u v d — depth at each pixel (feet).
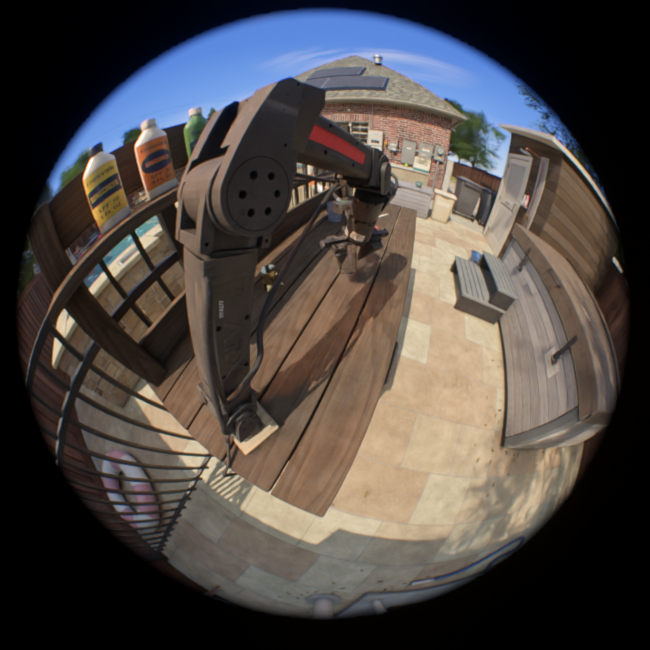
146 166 0.487
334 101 9.644
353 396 1.172
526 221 4.565
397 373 4.201
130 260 2.591
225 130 0.319
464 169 30.627
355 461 2.987
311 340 1.455
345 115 11.076
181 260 1.445
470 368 4.082
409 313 5.358
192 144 0.662
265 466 0.868
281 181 0.331
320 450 0.949
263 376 1.265
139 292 1.114
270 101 0.181
